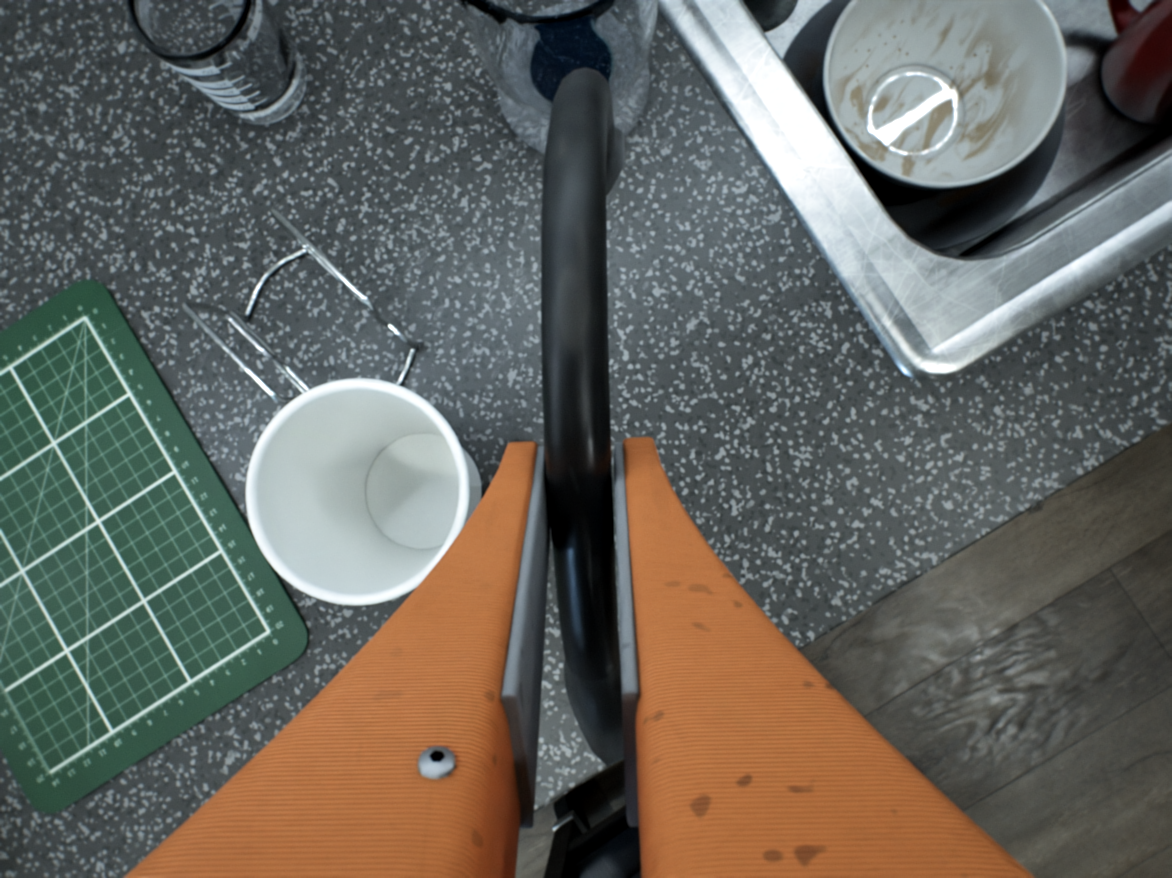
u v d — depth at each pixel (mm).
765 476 432
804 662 64
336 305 455
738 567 431
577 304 89
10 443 462
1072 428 422
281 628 444
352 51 463
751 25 445
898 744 1289
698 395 437
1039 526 1293
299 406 339
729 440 435
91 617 452
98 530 455
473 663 66
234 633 446
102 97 473
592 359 89
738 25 445
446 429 332
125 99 472
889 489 427
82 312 463
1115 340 423
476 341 448
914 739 1288
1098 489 1289
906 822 51
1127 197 425
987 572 1294
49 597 455
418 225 454
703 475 435
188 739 447
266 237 461
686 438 437
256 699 445
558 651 435
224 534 449
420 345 450
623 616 71
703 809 52
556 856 1121
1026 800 1270
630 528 83
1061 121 580
